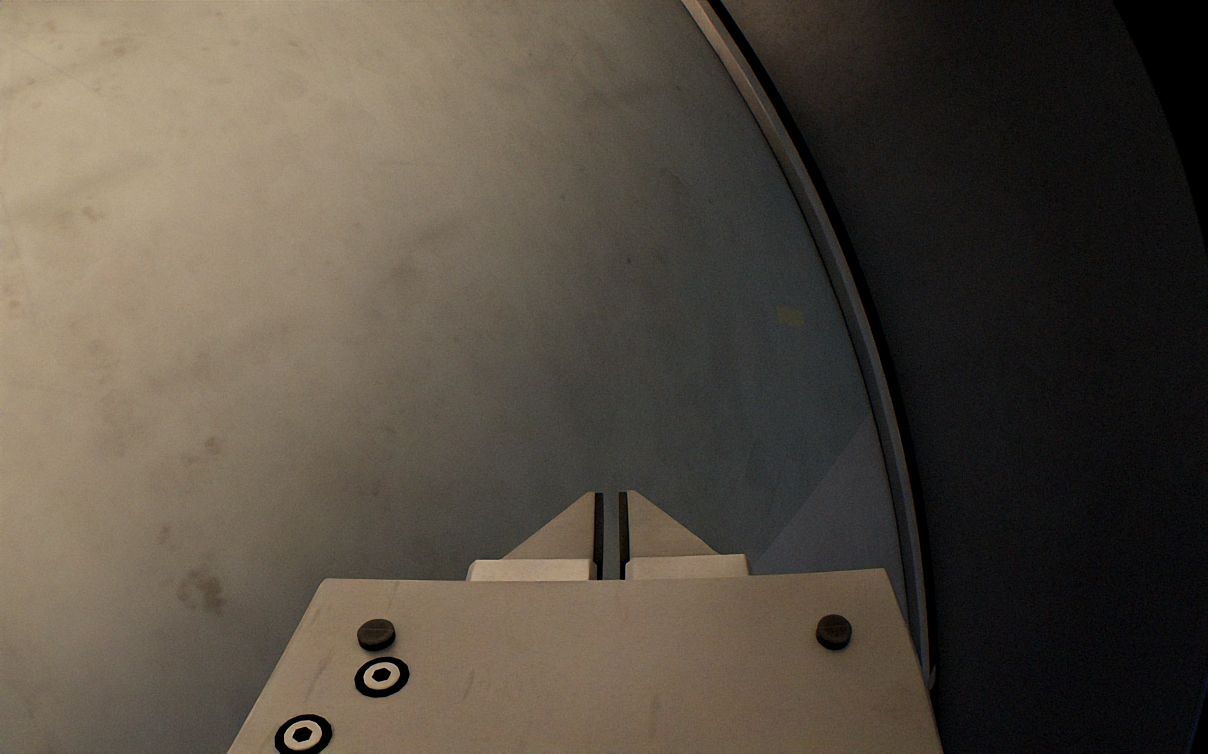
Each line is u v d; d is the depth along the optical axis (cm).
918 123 29.5
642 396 36.3
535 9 37.2
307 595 31.0
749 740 6.6
